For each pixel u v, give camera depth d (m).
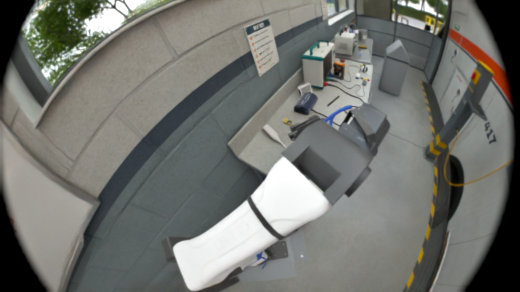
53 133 0.130
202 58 0.408
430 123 1.139
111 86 0.238
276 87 0.780
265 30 0.544
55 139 0.137
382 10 2.822
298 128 0.258
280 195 0.117
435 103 1.248
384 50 2.222
